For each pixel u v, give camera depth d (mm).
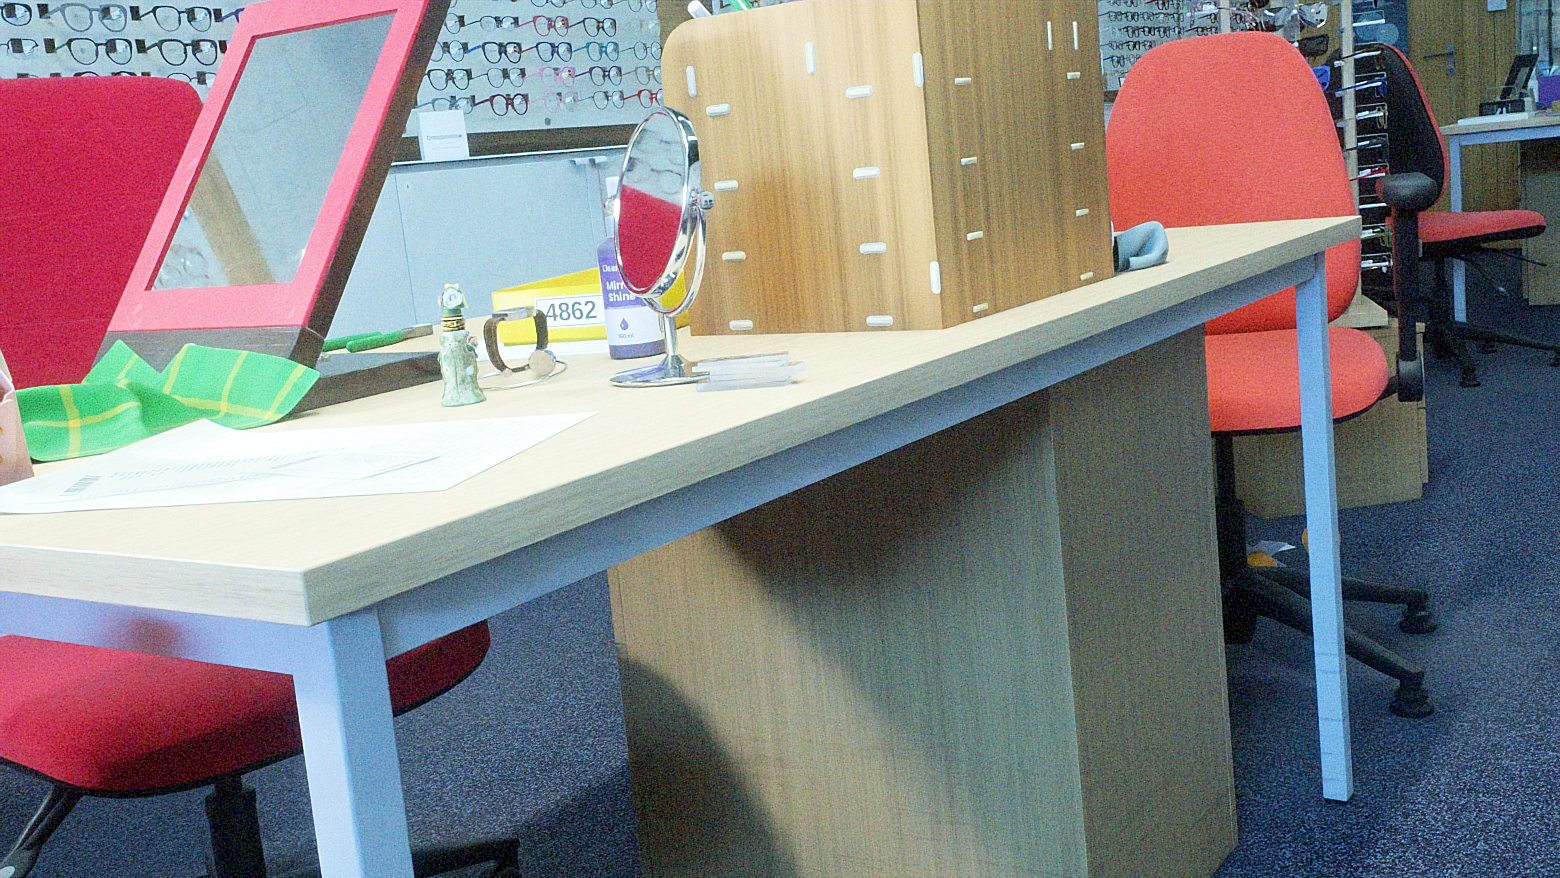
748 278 1340
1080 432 1573
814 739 1752
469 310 3575
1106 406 1625
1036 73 1375
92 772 1430
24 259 1808
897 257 1254
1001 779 1624
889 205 1249
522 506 758
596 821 2219
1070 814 1586
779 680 1765
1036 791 1603
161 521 789
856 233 1271
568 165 3839
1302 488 3463
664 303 1426
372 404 1148
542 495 769
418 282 3452
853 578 1681
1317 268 1927
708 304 1369
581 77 4143
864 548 1666
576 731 2583
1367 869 1866
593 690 2777
